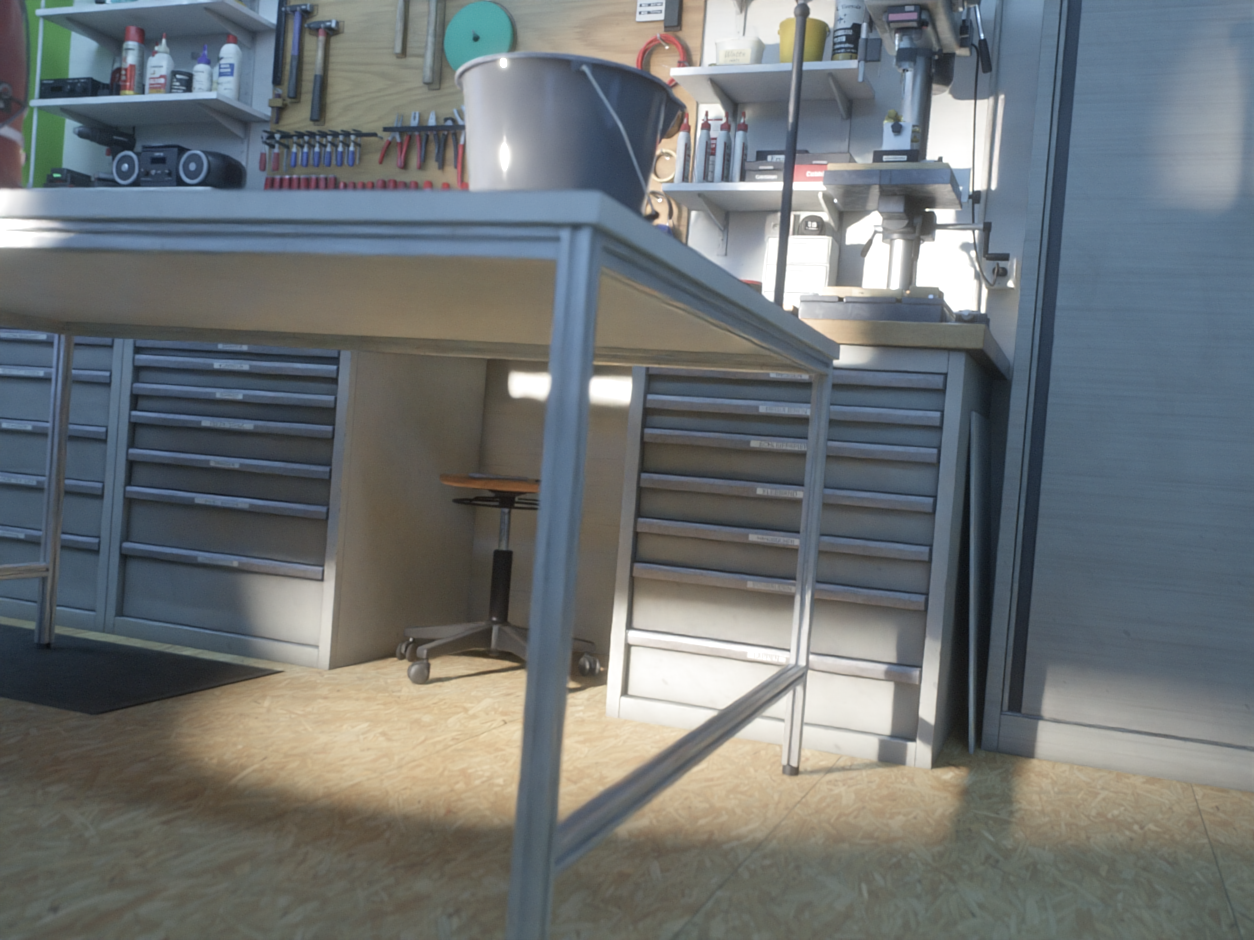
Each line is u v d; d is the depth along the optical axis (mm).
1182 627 2501
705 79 3156
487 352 2518
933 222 2784
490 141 1617
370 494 3067
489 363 3634
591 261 1107
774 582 2553
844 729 2524
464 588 3572
